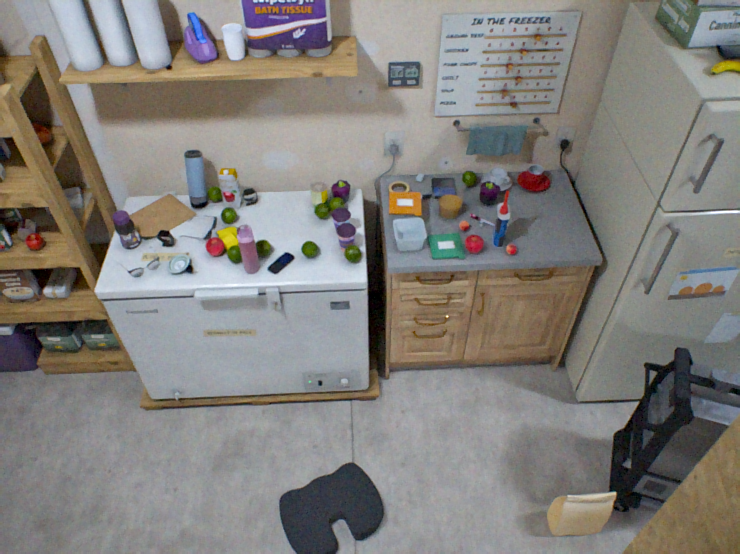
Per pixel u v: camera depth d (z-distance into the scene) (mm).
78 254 2667
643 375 2992
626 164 2481
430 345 3091
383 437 3064
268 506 2830
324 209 2743
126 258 2628
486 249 2667
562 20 2476
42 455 3003
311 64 2333
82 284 3047
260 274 2563
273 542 2721
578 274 2753
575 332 3134
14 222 2746
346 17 2436
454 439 3055
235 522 2781
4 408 3180
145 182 2981
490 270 2713
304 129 2806
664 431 2325
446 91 2685
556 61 2607
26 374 3321
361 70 2606
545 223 2778
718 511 1245
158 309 2611
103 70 2307
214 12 2396
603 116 2687
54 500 2851
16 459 2989
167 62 2320
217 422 3122
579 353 3089
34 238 2649
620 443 2890
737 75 2019
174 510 2818
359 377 3061
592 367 2929
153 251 2656
